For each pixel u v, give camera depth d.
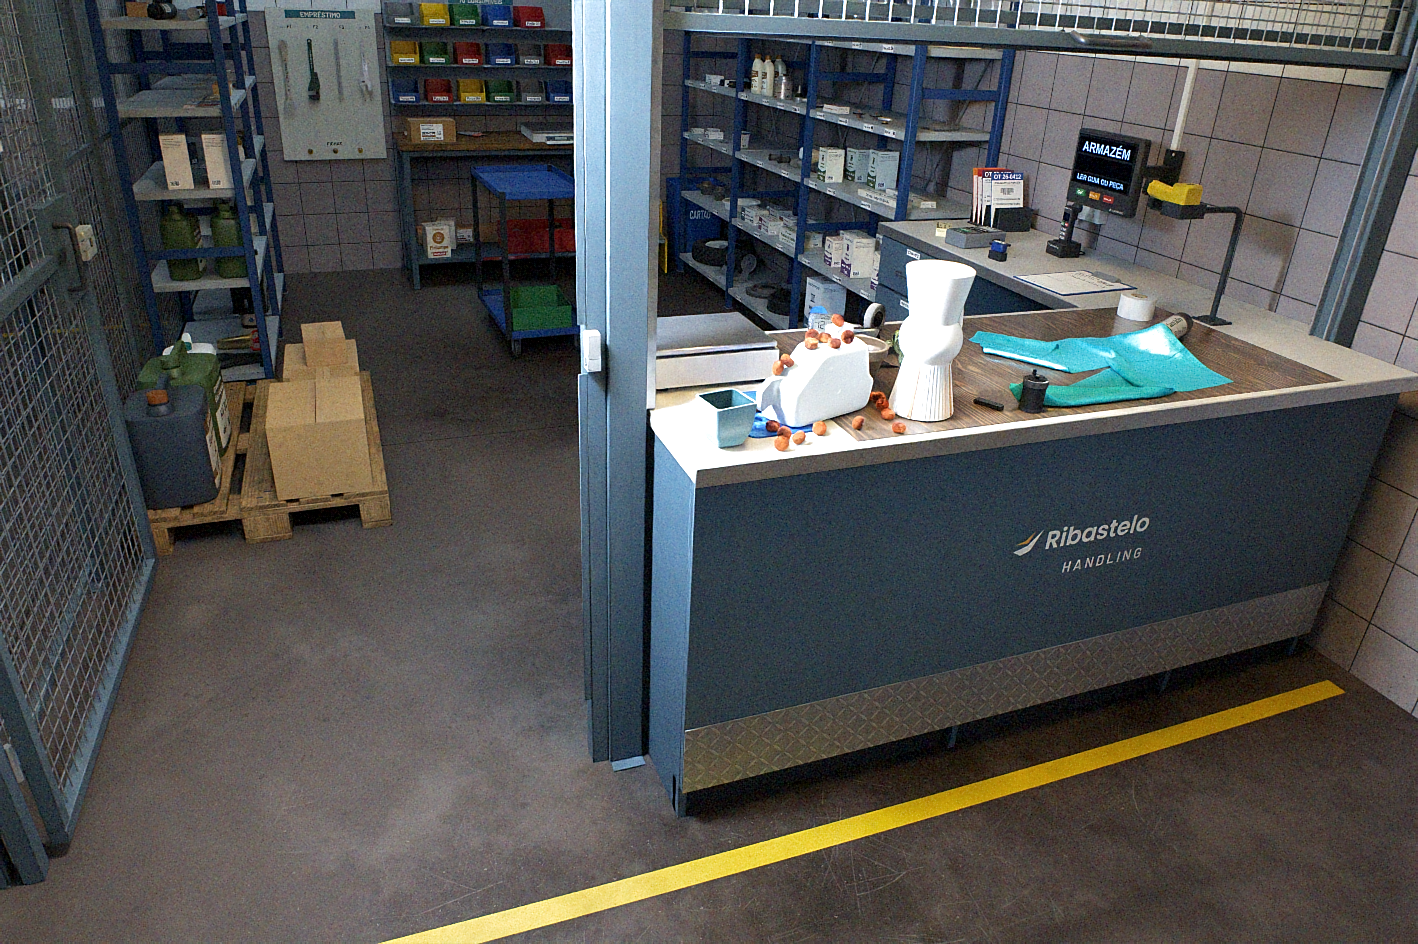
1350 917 1.958
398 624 2.769
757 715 2.064
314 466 3.104
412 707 2.449
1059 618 2.295
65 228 2.275
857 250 4.360
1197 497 2.286
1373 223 2.436
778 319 5.197
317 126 5.806
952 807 2.212
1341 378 2.303
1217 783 2.310
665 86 6.470
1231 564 2.456
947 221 3.848
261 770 2.223
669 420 1.887
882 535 1.970
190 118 5.559
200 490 3.044
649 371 1.894
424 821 2.110
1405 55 2.264
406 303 5.631
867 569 1.997
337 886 1.941
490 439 3.951
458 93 5.935
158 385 2.972
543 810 2.156
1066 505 2.130
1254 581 2.528
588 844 2.073
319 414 3.103
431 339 5.061
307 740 2.321
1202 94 2.970
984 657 2.257
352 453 3.131
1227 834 2.161
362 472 3.172
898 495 1.938
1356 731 2.499
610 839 2.089
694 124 6.655
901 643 2.133
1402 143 2.349
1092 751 2.399
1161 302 2.866
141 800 2.118
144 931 1.818
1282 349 2.495
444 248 5.902
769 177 6.058
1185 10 2.985
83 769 2.092
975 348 2.375
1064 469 2.078
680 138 6.664
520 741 2.355
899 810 2.198
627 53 1.605
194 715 2.379
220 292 5.258
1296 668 2.744
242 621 2.746
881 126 3.938
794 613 1.977
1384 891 2.020
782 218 5.289
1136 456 2.144
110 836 2.021
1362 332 2.581
